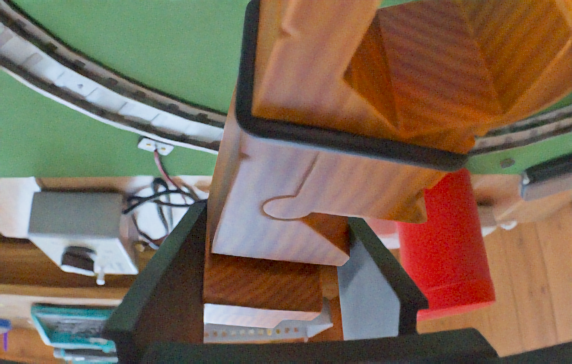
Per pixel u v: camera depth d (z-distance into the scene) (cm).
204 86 33.0
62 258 45.1
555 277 71.1
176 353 6.0
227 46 29.3
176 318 8.4
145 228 59.6
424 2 7.7
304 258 10.6
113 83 30.5
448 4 7.5
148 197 46.7
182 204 50.2
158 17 26.0
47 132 35.8
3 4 21.8
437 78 6.8
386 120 6.2
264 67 5.6
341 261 10.8
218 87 33.3
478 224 47.7
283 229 9.3
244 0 25.6
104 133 37.2
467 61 6.7
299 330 119.0
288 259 10.7
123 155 41.0
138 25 26.4
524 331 78.6
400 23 7.6
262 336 116.8
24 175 42.3
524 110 5.9
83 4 23.9
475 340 6.1
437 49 7.1
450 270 44.5
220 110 36.1
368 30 7.1
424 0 7.7
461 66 6.7
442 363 5.8
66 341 100.2
